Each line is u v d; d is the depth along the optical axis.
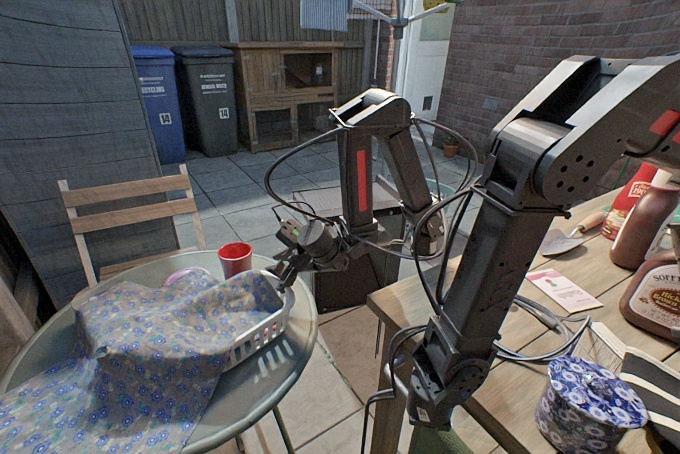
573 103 0.325
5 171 1.221
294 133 4.113
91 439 0.591
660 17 2.529
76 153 1.291
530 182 0.304
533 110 0.326
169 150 3.528
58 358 0.724
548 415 0.462
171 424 0.608
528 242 0.345
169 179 1.375
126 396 0.621
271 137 4.523
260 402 0.648
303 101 4.007
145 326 0.666
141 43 3.496
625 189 0.871
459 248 2.395
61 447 0.585
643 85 0.265
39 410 0.636
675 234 0.440
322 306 1.795
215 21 3.783
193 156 3.827
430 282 0.746
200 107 3.490
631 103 0.271
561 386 0.440
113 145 1.340
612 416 0.412
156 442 0.584
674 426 0.412
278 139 4.459
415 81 4.958
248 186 3.192
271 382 0.681
